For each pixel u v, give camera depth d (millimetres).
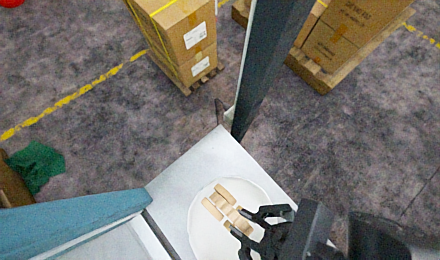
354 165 1202
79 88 1336
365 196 1144
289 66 1417
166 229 450
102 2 1592
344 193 1146
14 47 1428
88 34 1486
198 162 502
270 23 199
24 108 1279
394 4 794
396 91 1380
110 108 1293
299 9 175
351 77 1412
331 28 1050
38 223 192
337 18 989
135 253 433
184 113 1292
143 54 1440
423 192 1161
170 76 1326
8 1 1492
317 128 1277
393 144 1252
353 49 1034
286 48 243
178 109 1301
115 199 328
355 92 1372
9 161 1150
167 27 786
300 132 1266
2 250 155
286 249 180
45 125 1245
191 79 1245
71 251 433
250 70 300
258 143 1236
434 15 1611
